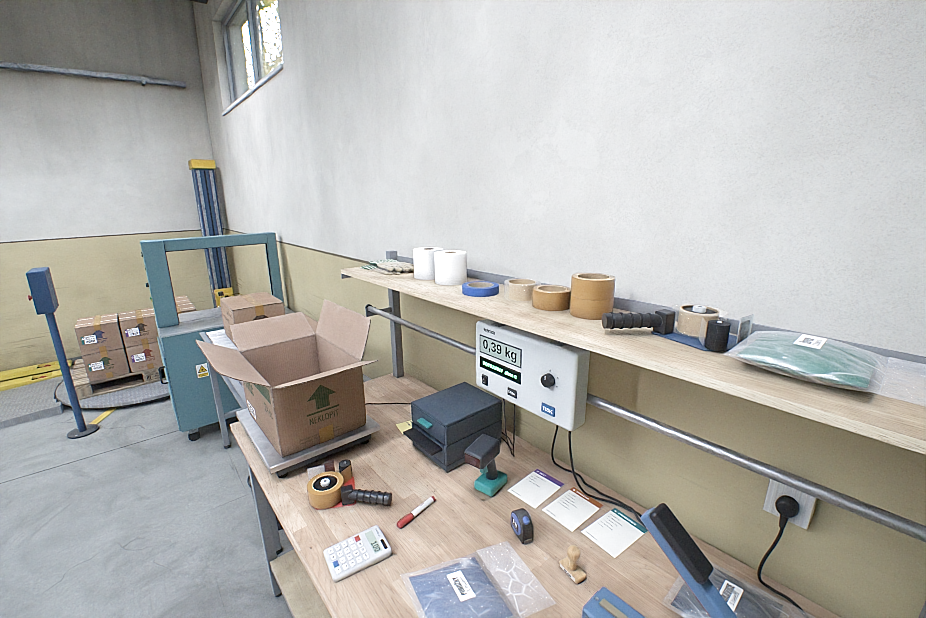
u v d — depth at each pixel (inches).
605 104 41.54
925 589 28.64
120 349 141.33
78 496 94.94
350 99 81.72
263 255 152.98
